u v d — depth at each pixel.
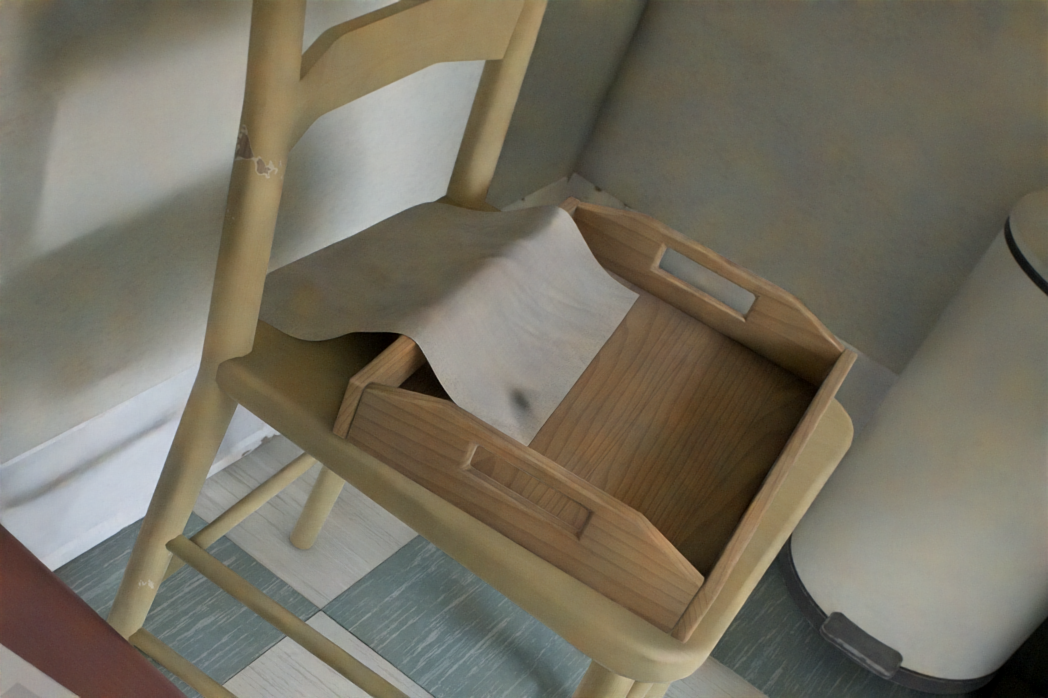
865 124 1.648
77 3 0.920
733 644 1.562
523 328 0.995
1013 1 1.499
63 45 0.934
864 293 1.745
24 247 1.034
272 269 1.369
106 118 1.018
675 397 1.013
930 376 1.449
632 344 1.046
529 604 0.855
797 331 1.066
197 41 1.048
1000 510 1.419
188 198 1.170
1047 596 1.501
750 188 1.765
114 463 1.326
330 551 1.473
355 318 0.965
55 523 1.306
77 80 0.967
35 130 0.964
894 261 1.704
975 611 1.507
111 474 1.335
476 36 1.013
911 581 1.512
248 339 0.904
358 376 0.856
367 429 0.867
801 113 1.684
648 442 0.963
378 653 1.392
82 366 1.199
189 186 1.161
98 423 1.273
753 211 1.777
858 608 1.569
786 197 1.744
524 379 0.968
